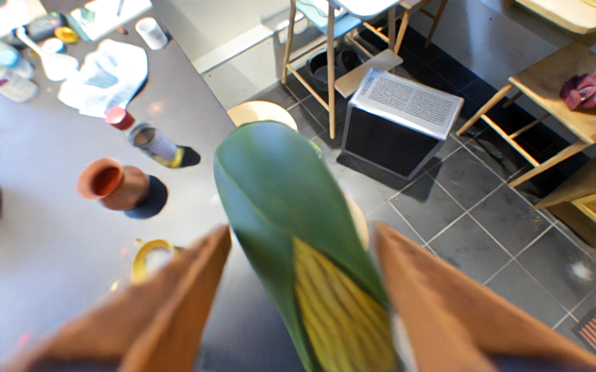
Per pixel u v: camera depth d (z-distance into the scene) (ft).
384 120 3.406
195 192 1.500
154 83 1.867
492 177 4.412
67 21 2.247
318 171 0.359
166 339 0.189
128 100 1.805
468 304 0.203
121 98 1.769
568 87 3.164
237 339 1.190
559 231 3.989
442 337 0.185
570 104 3.109
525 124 4.740
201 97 1.776
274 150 0.339
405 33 5.882
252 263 0.339
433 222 4.210
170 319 0.195
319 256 0.294
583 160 4.385
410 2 4.116
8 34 2.251
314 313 0.292
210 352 1.180
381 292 0.304
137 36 2.086
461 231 4.118
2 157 1.728
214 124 1.677
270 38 4.668
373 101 3.404
